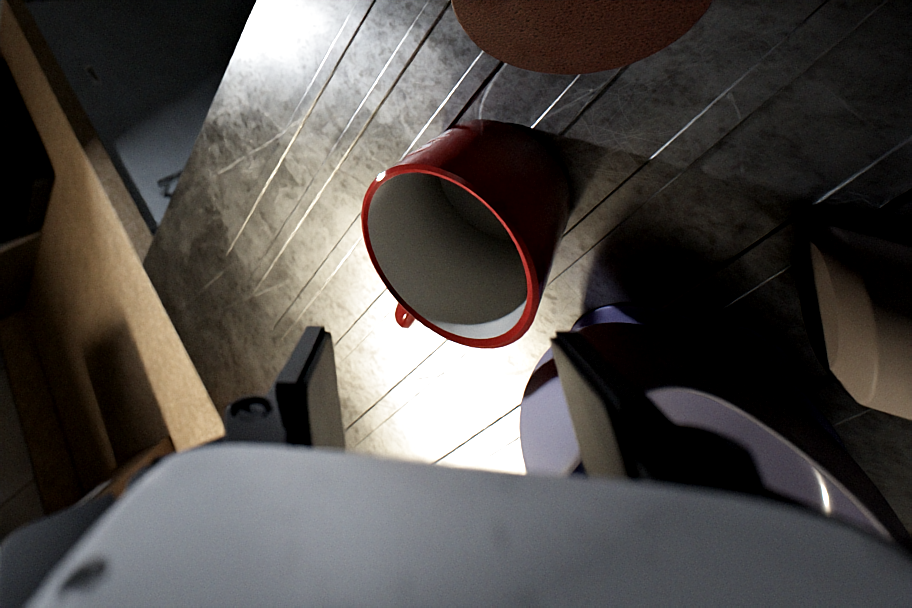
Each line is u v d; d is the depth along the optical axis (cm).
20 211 82.5
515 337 17.7
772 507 5.1
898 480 17.0
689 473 6.6
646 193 21.7
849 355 14.5
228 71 44.0
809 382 18.4
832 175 17.7
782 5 18.3
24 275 91.3
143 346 60.3
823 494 17.3
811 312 16.7
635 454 7.8
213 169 46.7
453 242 25.6
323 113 35.8
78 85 85.5
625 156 22.3
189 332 51.9
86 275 73.1
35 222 84.0
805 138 18.1
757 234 19.2
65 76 86.3
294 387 9.9
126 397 65.0
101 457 73.2
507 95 26.0
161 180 69.1
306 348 11.7
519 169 21.2
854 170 17.3
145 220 67.2
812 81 17.9
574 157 23.8
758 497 6.1
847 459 15.3
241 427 8.8
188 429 53.3
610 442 8.4
